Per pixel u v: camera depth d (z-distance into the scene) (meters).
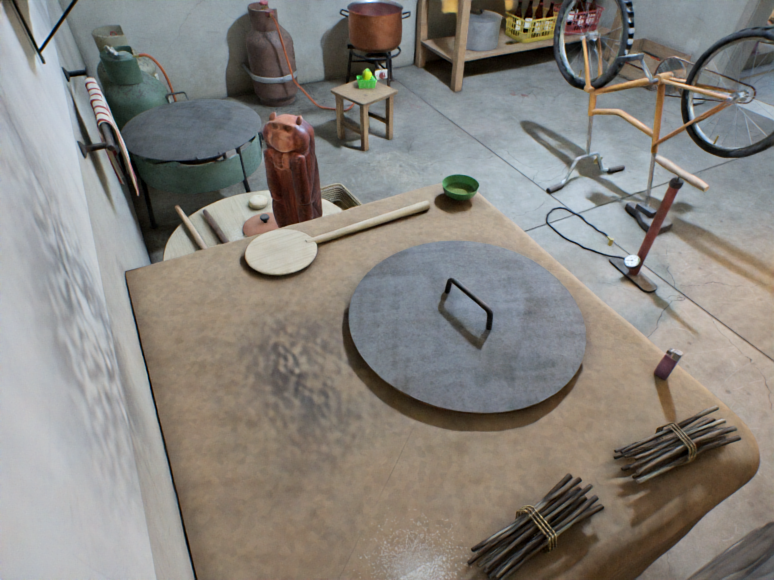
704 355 1.921
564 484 0.777
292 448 0.841
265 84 3.265
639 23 4.027
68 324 0.535
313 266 1.172
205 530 0.742
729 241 2.440
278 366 0.962
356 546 0.731
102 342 0.666
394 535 0.743
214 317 1.050
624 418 0.896
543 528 0.755
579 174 2.860
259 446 0.842
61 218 0.699
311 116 3.311
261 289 1.113
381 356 0.954
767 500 1.519
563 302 1.070
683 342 1.966
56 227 0.648
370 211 1.335
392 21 3.208
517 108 3.473
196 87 3.366
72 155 1.035
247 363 0.965
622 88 2.400
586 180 2.815
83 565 0.351
